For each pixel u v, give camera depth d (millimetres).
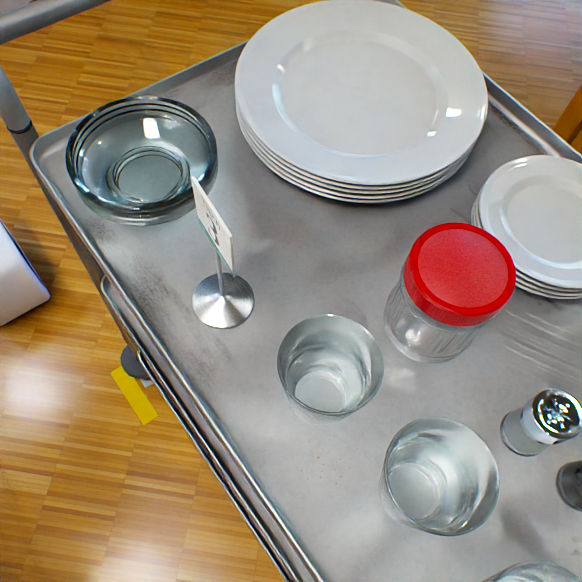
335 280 569
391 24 671
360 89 637
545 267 542
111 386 1388
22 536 1231
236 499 1038
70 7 600
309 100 626
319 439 497
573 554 464
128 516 1258
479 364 535
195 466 1312
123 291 531
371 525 467
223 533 1251
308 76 642
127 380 1396
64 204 572
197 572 1215
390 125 614
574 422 440
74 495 1273
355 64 654
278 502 472
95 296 1494
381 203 613
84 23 1953
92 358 1418
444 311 433
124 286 553
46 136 611
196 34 1953
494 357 539
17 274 1299
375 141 603
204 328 539
